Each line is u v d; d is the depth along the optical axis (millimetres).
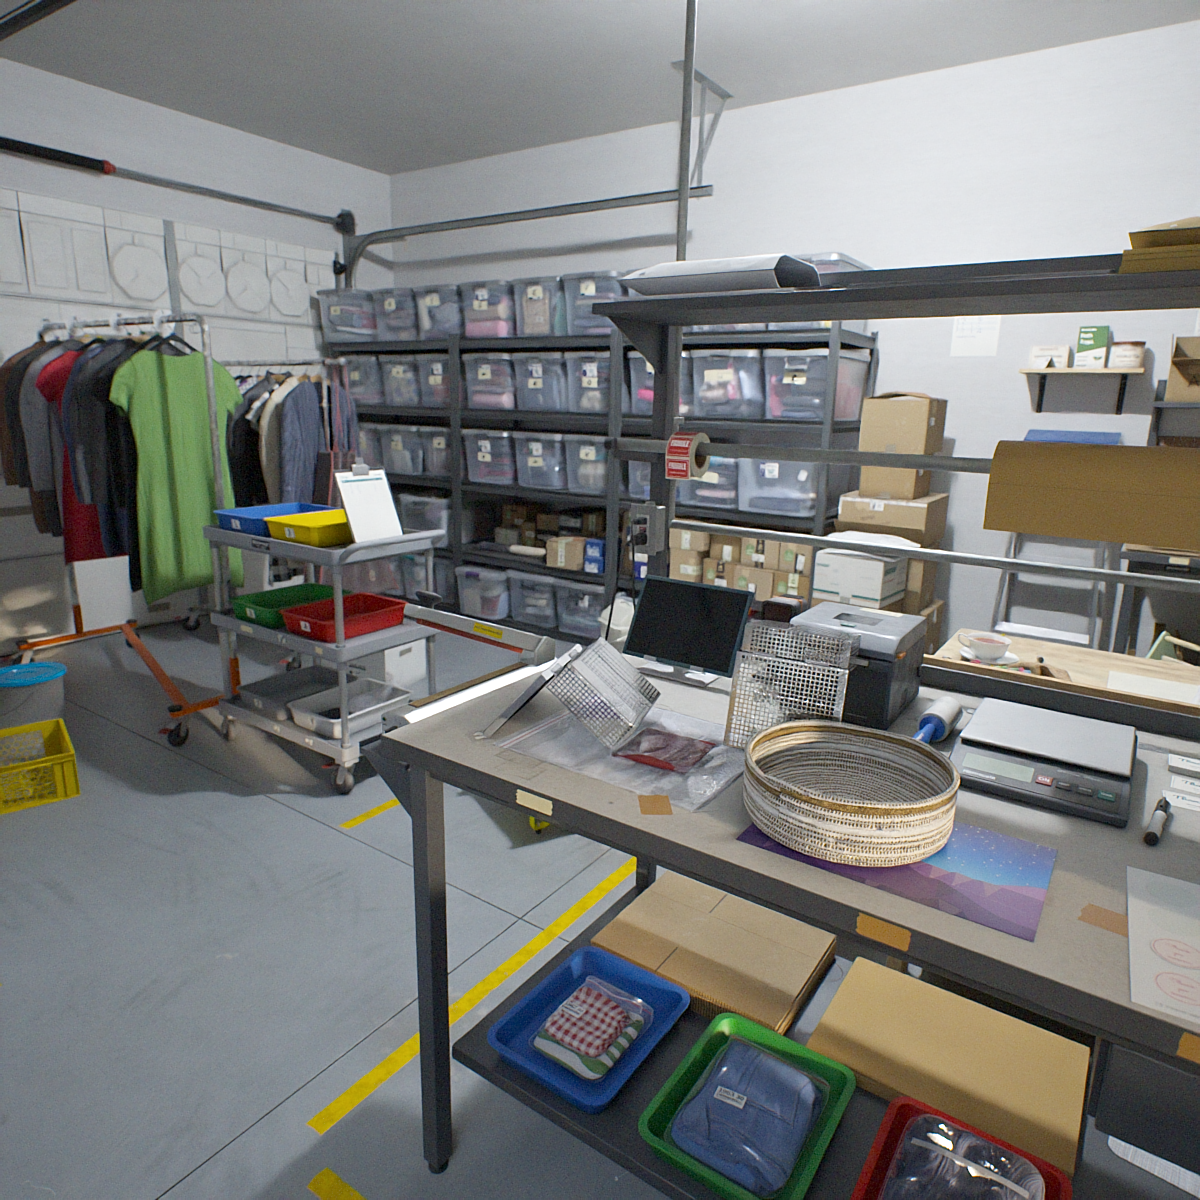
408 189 5994
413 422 6188
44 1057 1798
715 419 4141
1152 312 3630
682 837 1052
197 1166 1554
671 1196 1312
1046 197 3777
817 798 981
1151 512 1182
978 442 4126
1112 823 1103
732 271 1463
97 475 3436
